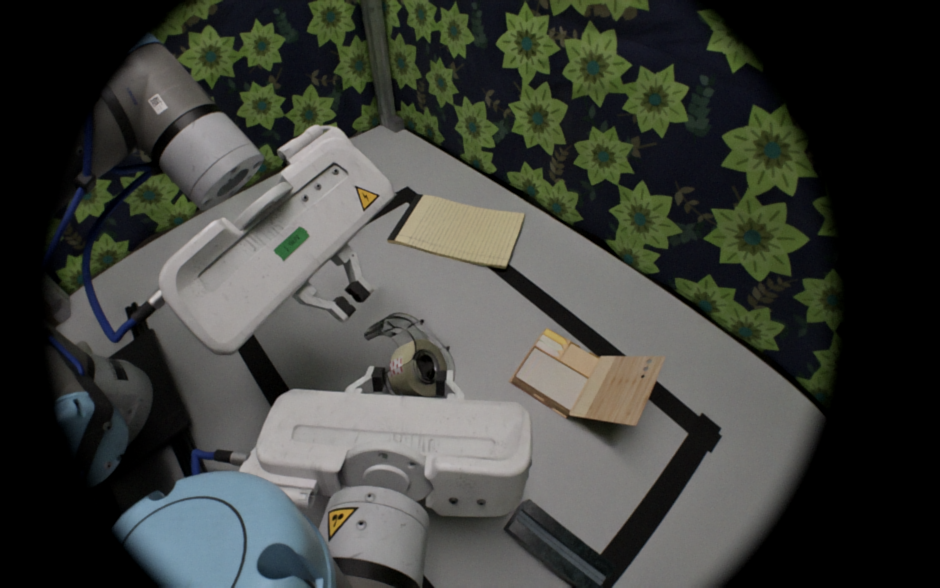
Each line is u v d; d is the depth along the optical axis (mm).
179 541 70
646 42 345
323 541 88
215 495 81
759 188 341
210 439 403
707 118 341
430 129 740
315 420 252
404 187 666
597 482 366
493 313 496
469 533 344
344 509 180
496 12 456
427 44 591
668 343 460
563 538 304
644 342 462
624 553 324
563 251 560
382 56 673
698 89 332
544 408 417
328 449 229
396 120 764
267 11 512
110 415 239
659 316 485
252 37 520
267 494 82
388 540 167
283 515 77
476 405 266
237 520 75
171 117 205
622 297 506
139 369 417
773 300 391
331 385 441
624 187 486
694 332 468
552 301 505
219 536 71
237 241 240
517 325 484
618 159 465
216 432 408
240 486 84
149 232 613
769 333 421
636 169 455
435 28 552
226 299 232
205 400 432
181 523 74
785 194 319
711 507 341
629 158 453
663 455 378
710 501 345
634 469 372
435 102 672
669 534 330
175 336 489
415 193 654
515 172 634
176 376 451
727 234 400
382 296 519
